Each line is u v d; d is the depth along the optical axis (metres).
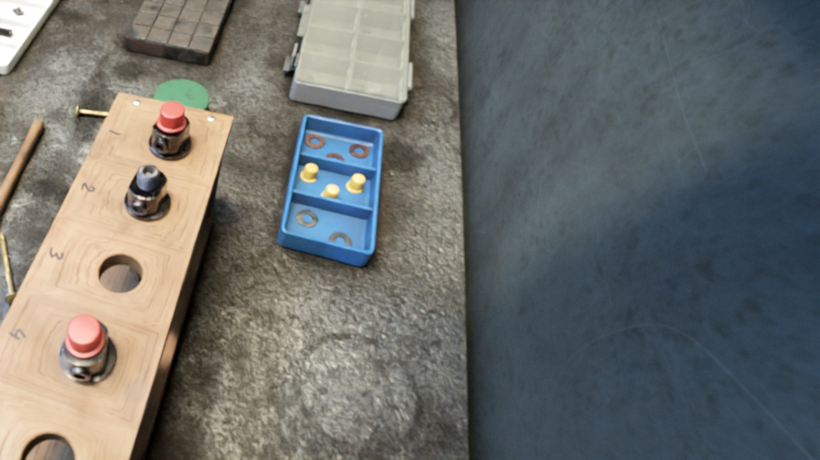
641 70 0.342
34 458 0.389
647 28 0.349
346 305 0.471
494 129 0.534
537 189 0.423
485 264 0.481
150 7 0.703
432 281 0.483
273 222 0.524
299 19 0.716
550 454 0.332
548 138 0.426
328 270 0.491
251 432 0.410
